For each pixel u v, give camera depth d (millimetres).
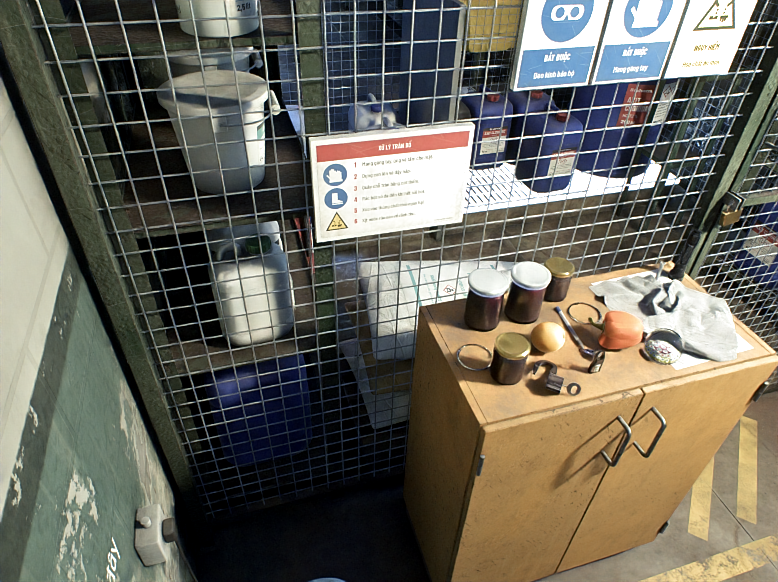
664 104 3094
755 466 1999
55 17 799
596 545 1554
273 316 1348
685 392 1133
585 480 1258
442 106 2647
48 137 849
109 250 1004
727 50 1117
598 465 1228
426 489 1469
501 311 1257
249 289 1272
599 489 1314
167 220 1107
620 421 1101
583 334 1206
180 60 1273
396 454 1860
